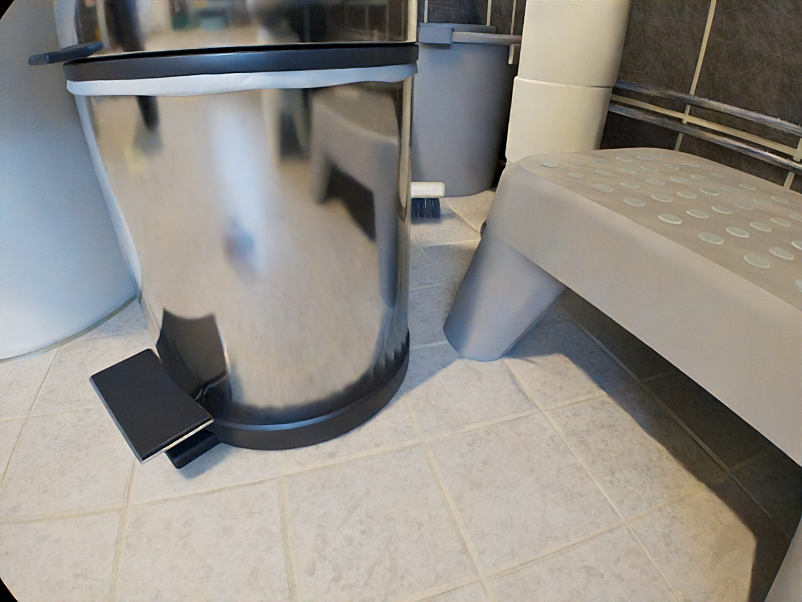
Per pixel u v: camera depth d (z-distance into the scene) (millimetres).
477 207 700
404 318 324
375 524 251
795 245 204
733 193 275
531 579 225
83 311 389
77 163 387
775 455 291
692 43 461
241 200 195
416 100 639
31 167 340
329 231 221
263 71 168
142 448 241
